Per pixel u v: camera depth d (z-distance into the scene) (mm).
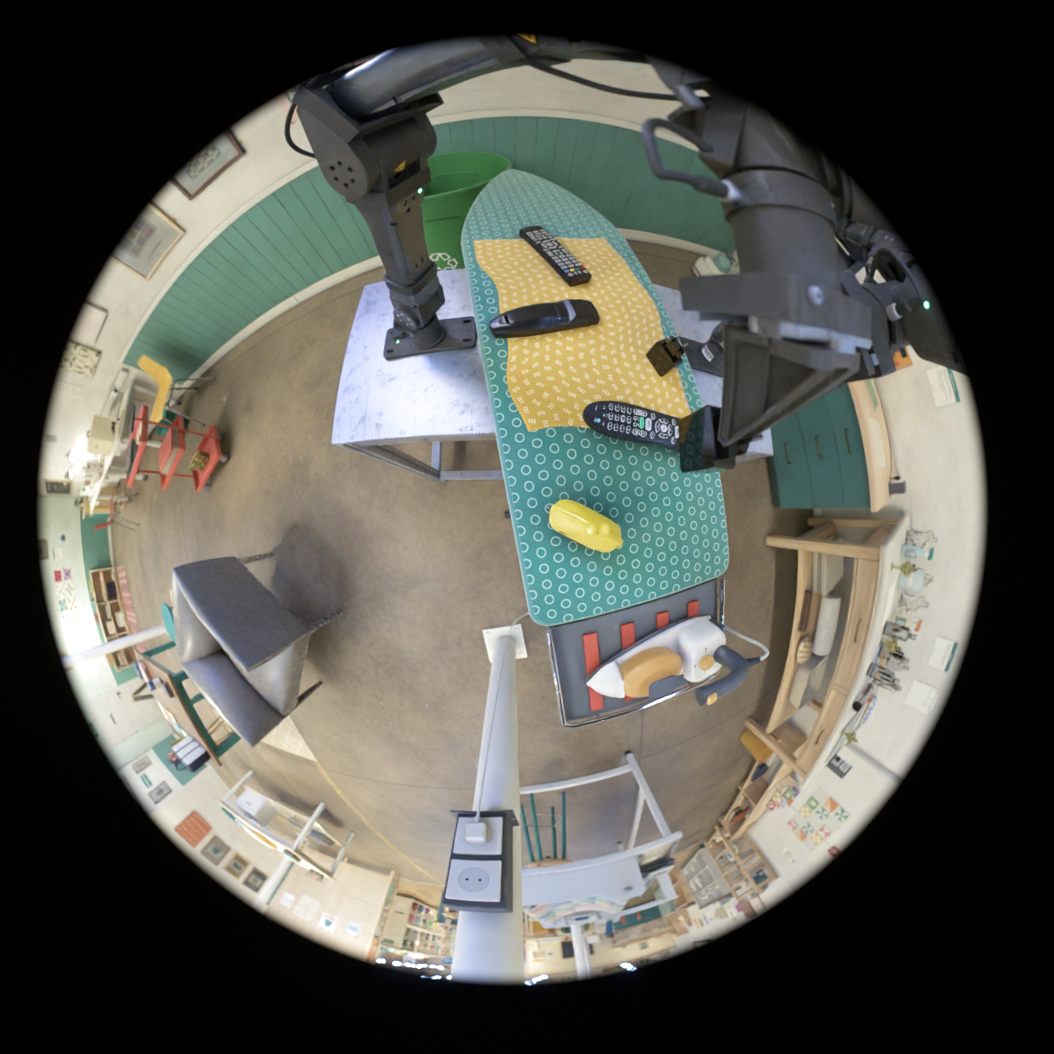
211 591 677
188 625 601
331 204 636
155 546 1279
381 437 446
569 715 393
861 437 524
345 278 1262
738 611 1279
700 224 960
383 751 1279
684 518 379
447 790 1279
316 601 1279
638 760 1279
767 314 52
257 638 704
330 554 1279
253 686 802
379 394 446
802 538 994
